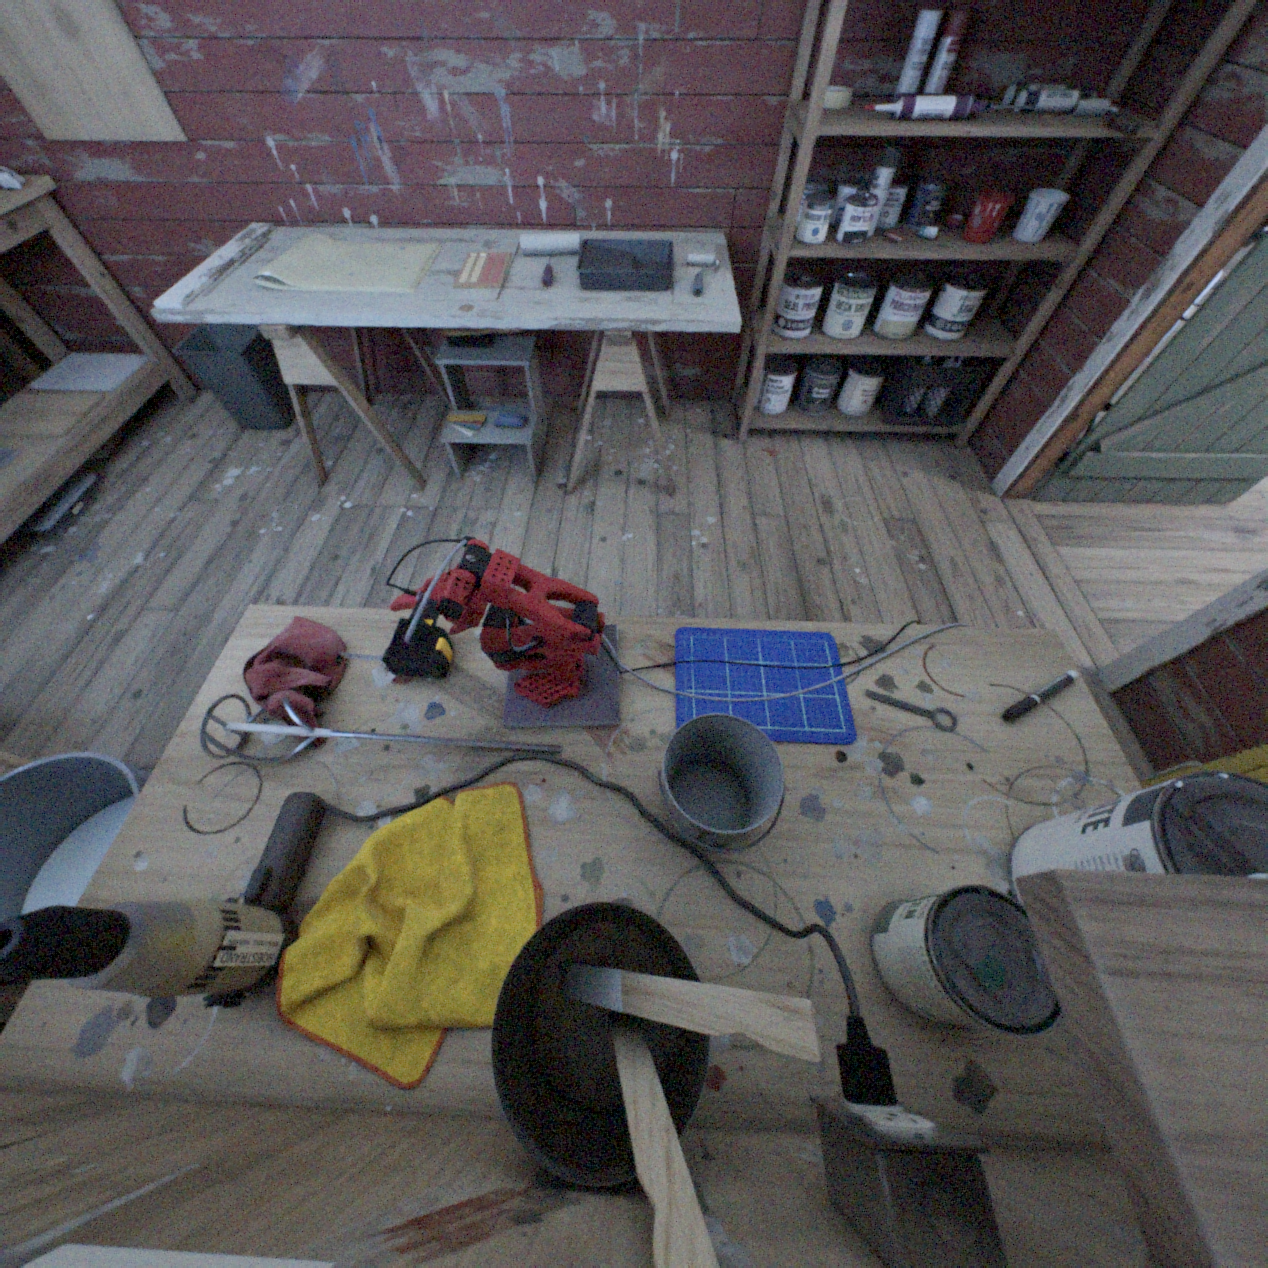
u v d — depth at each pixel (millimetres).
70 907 331
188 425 2545
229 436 2492
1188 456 1972
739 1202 305
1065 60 1633
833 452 2413
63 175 1983
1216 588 1936
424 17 1611
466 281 1738
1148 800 428
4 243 1862
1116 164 1724
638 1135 303
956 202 1944
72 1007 491
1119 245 1703
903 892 547
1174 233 1527
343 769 625
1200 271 1492
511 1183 316
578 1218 278
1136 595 1917
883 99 1719
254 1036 478
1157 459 1987
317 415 2593
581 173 1916
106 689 1697
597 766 626
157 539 2093
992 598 1911
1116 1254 267
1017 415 2143
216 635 1820
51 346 2451
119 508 2199
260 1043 475
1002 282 2138
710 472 2331
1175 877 140
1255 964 128
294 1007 479
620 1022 457
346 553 2046
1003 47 1616
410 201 2009
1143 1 1529
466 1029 481
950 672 701
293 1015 481
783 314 2054
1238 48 1375
